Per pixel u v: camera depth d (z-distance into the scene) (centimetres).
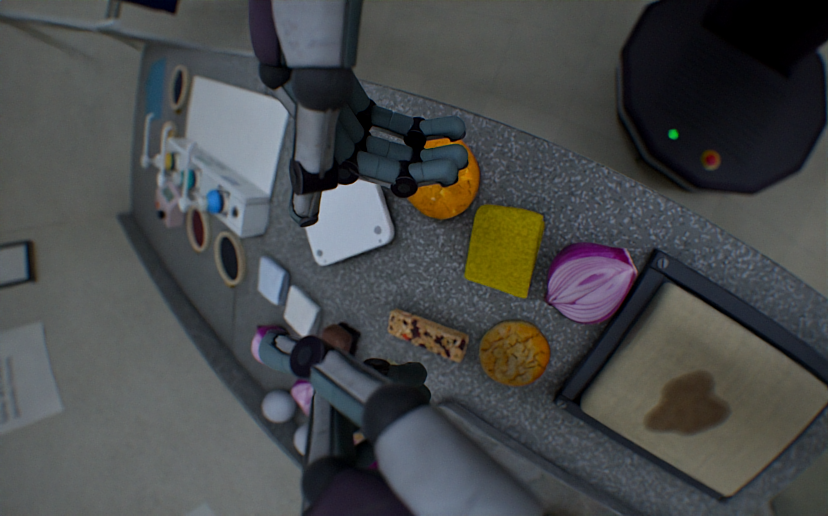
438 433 7.6
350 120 15.2
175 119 68.6
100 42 68.3
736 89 53.3
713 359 20.0
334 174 12.8
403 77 129.4
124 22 71.1
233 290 63.6
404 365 16.2
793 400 16.1
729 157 58.3
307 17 7.9
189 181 52.7
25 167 65.4
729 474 19.4
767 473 19.3
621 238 25.9
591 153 98.2
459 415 36.1
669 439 22.6
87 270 73.0
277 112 45.6
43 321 52.4
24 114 58.7
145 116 82.5
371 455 14.4
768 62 46.4
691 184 66.1
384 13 127.2
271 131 47.0
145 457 42.7
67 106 69.5
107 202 96.5
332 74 9.2
